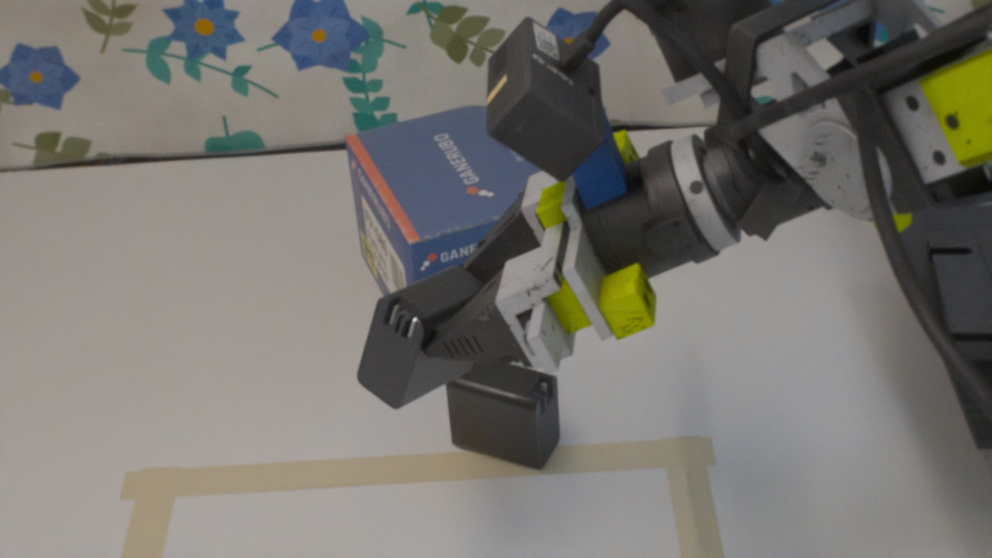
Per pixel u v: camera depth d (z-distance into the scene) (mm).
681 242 727
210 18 1165
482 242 829
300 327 1061
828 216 1127
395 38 1181
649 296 725
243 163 1229
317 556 894
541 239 812
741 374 997
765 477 923
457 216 974
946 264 984
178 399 1010
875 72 526
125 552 905
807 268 1080
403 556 890
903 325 1026
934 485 910
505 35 1184
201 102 1211
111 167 1235
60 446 981
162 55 1186
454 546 894
